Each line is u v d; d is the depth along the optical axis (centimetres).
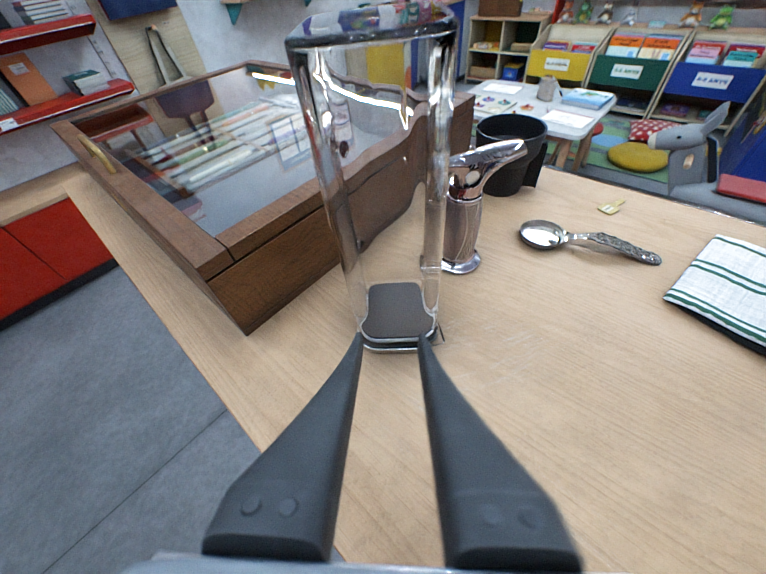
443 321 35.7
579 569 6.6
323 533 7.1
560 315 34.7
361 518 24.1
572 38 283.7
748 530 21.3
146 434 121.3
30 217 151.5
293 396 31.3
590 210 46.4
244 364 34.4
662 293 35.4
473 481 7.9
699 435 25.6
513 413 28.3
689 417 26.6
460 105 49.0
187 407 127.4
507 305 36.3
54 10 139.8
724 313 31.7
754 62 215.1
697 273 35.9
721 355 29.9
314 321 37.4
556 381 29.8
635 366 30.0
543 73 285.4
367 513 24.3
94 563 95.3
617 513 22.8
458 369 31.6
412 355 33.2
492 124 49.7
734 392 27.5
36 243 157.3
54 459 117.9
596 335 32.7
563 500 23.6
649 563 20.8
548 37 294.9
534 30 317.0
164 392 132.9
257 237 31.7
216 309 40.2
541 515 7.1
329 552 7.5
